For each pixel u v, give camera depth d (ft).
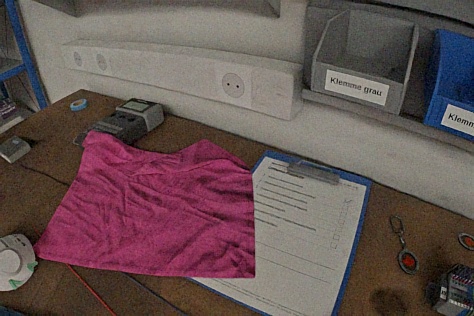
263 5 1.546
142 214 1.528
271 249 1.324
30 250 1.238
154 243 1.374
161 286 1.194
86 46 2.384
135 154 1.945
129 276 1.222
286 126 1.977
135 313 1.082
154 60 1.973
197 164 1.799
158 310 1.100
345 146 1.790
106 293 1.153
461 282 0.963
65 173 1.849
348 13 1.169
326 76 0.954
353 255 1.268
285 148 2.093
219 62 1.670
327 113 1.735
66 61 2.758
